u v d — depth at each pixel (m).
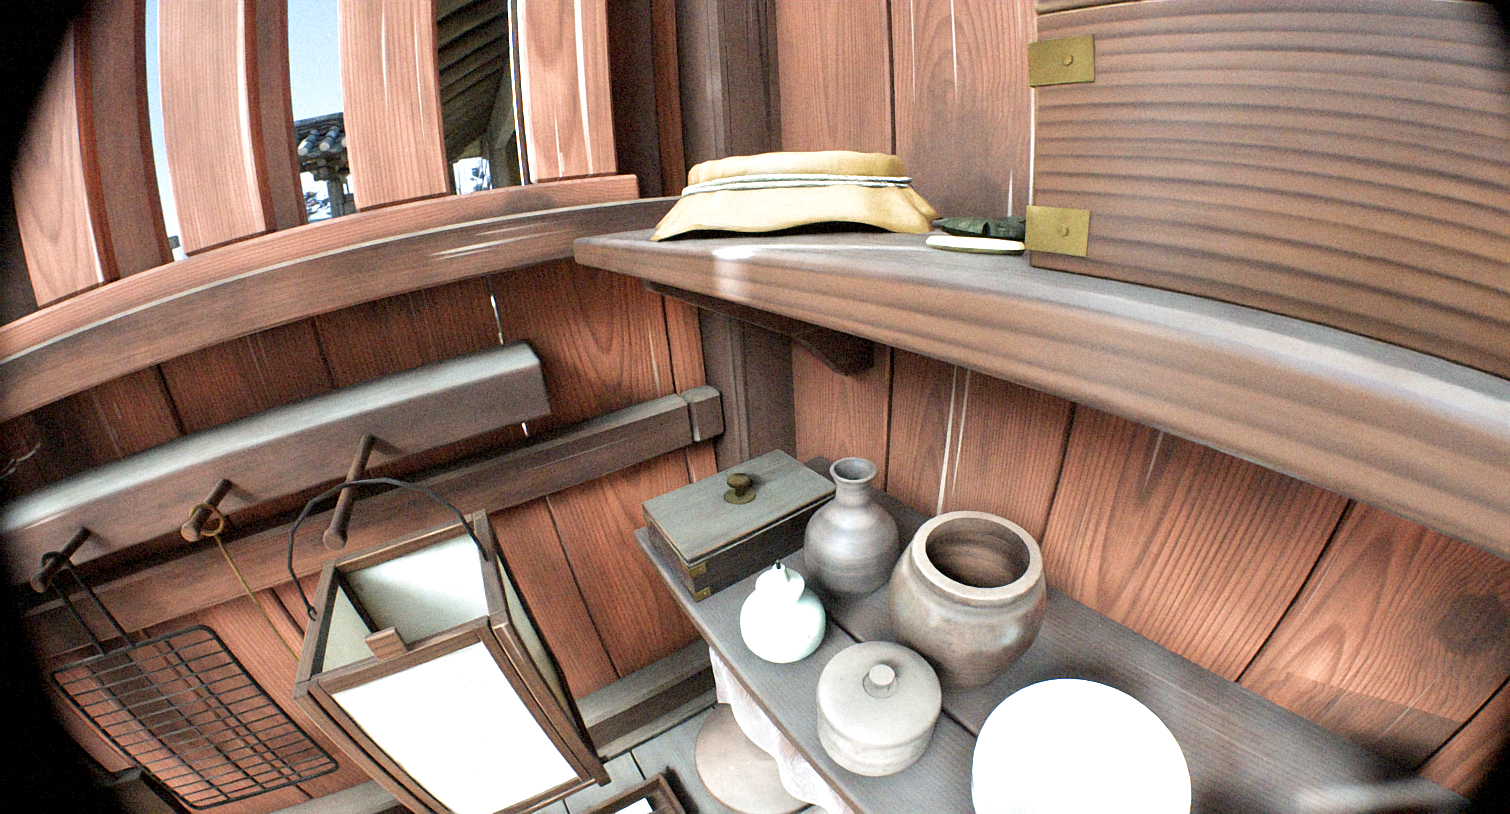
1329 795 0.147
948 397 0.458
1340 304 0.056
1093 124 0.087
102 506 0.174
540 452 0.512
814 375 0.623
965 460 0.460
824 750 0.278
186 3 0.144
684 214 0.238
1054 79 0.089
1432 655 0.131
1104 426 0.330
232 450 0.258
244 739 0.336
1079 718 0.240
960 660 0.270
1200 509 0.275
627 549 0.671
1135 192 0.085
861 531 0.386
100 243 0.156
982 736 0.219
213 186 0.214
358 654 0.291
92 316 0.161
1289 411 0.054
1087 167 0.092
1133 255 0.090
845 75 0.434
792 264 0.151
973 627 0.264
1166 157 0.077
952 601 0.277
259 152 0.234
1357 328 0.055
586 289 0.535
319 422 0.307
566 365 0.546
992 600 0.261
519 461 0.499
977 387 0.427
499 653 0.275
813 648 0.342
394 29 0.266
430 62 0.296
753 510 0.460
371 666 0.218
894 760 0.232
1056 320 0.087
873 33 0.389
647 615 0.728
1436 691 0.124
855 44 0.411
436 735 0.254
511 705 0.290
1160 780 0.181
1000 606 0.263
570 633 0.644
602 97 0.398
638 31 0.433
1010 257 0.131
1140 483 0.313
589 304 0.543
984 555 0.363
